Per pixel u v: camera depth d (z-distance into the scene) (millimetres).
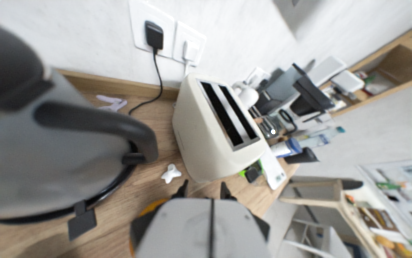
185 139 229
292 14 295
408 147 1017
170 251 59
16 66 58
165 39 231
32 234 135
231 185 323
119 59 239
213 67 354
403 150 1039
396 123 1052
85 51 207
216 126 161
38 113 64
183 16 215
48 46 184
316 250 1013
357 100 1049
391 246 904
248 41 318
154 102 340
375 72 1112
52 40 180
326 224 1593
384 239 936
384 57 960
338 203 1065
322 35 412
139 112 296
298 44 407
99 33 193
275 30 319
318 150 1567
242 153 158
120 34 204
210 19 236
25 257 126
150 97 343
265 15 271
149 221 99
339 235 1439
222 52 318
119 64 247
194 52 258
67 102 76
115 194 190
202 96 184
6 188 70
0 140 56
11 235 128
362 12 384
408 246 1077
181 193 135
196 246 63
